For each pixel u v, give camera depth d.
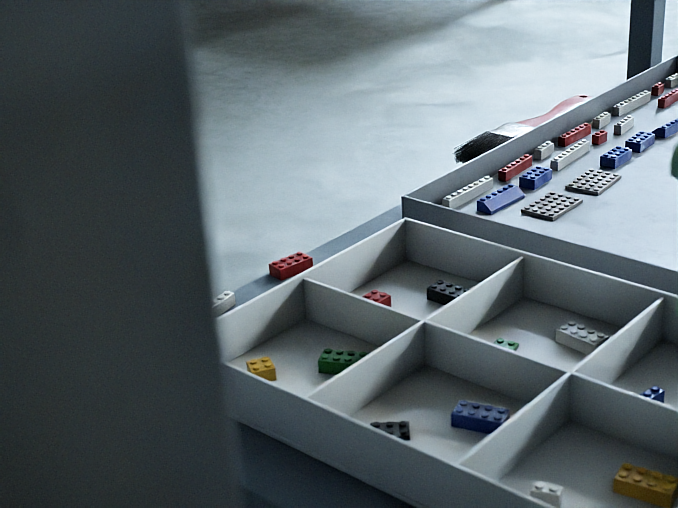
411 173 1.839
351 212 1.707
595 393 0.661
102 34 0.148
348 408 0.695
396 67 2.399
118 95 0.153
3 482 0.154
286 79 2.364
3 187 0.143
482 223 0.899
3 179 0.142
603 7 2.770
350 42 2.606
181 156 0.164
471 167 1.014
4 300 0.147
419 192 0.963
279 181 1.840
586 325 0.785
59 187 0.149
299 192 1.792
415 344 0.734
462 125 2.038
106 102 0.152
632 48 1.312
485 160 1.029
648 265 0.809
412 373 0.740
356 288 0.855
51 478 0.161
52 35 0.143
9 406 0.152
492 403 0.703
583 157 1.076
